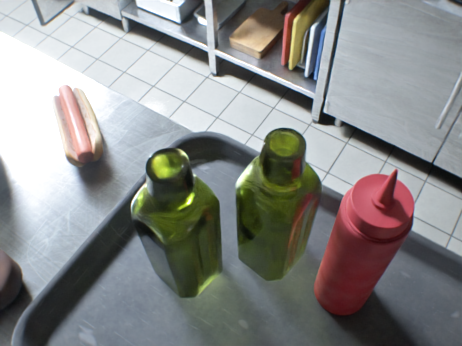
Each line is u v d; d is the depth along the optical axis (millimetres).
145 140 595
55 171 573
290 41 2246
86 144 546
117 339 447
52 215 540
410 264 481
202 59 2672
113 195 553
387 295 464
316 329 448
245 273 482
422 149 2045
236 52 2408
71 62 2695
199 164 556
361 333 444
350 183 2204
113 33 2820
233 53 2404
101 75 2628
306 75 2272
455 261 463
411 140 2045
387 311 455
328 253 391
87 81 655
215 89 2544
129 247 500
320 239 500
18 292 479
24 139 602
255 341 444
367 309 457
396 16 1647
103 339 447
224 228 510
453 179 2199
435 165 2245
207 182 542
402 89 1873
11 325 470
